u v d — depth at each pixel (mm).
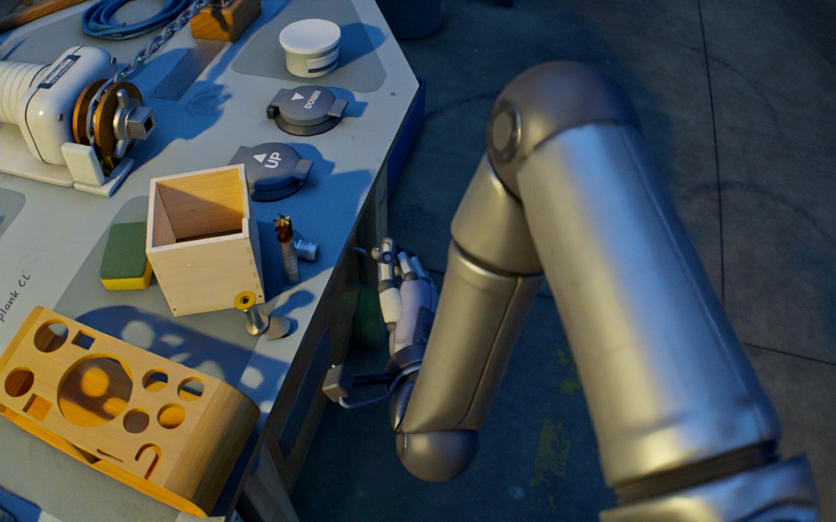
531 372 1702
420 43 2616
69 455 694
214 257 753
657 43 2721
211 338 804
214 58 1176
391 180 2001
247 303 773
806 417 1617
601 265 306
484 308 449
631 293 293
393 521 1450
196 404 656
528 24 2746
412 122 2098
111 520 651
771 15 3029
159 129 1047
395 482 1509
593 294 305
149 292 843
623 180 322
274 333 805
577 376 1697
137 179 974
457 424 521
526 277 438
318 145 1026
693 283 294
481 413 513
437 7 2573
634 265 298
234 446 660
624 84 2503
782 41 2861
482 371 481
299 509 1458
